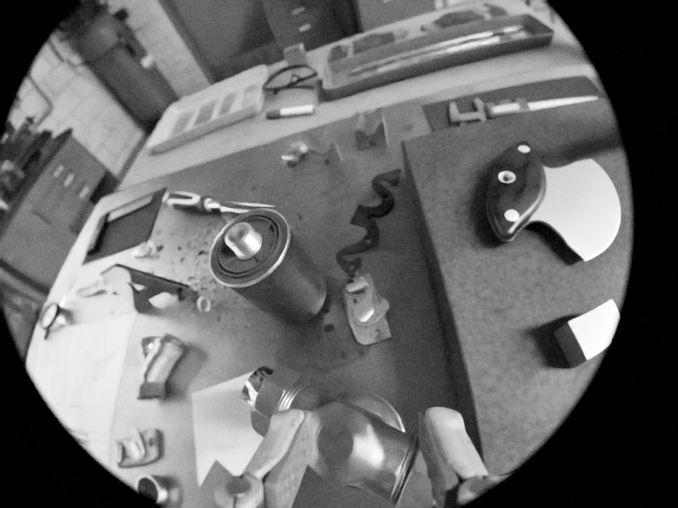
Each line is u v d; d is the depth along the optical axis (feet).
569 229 0.581
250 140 2.074
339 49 2.463
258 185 1.603
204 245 1.459
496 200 0.662
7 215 4.199
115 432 0.984
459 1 7.927
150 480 0.812
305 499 0.687
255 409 0.470
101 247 1.811
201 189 1.789
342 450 0.386
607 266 0.531
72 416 1.086
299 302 0.880
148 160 2.550
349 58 2.112
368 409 0.533
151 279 1.185
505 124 0.881
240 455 0.809
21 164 5.025
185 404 0.976
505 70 1.574
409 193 1.124
